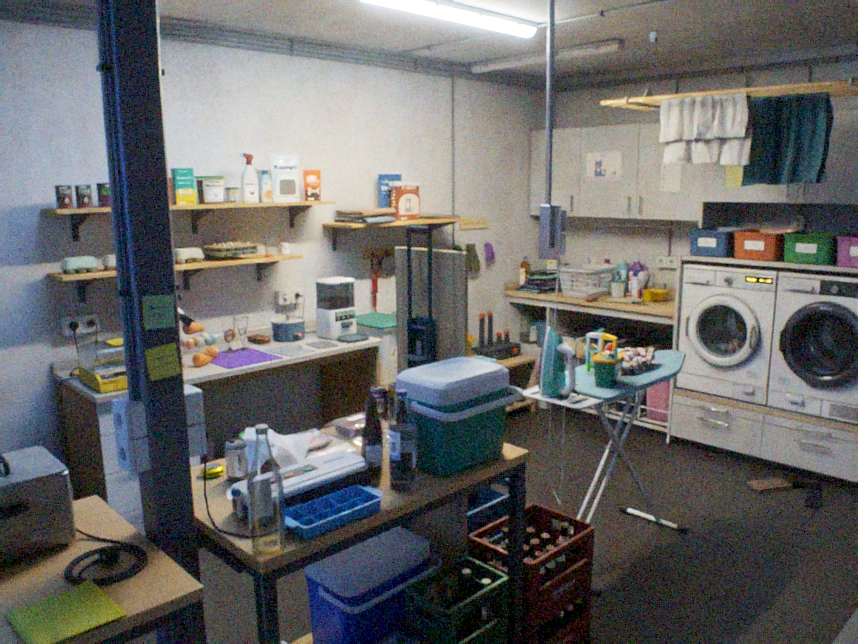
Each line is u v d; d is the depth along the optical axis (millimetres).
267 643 1665
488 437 2176
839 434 4024
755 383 4365
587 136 5273
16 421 3307
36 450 1769
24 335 3283
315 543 1715
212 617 2900
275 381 4303
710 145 3735
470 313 5456
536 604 2459
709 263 4638
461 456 2100
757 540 3484
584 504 3282
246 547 1679
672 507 3867
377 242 4714
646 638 2738
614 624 2833
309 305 4402
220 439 4092
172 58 3591
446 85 4955
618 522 3705
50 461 1697
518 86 5461
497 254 5583
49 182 3268
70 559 1619
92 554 1638
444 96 4956
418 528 2754
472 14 3412
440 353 2522
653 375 3171
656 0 3283
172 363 1685
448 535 2633
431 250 2447
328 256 4452
